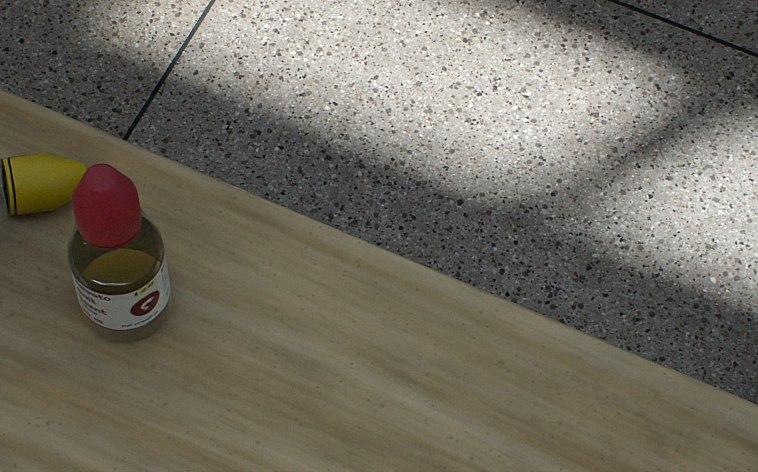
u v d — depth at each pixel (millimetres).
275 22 1890
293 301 772
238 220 790
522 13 1903
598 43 1887
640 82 1865
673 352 1723
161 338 762
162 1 1899
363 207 1789
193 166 1807
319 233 788
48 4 1894
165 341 762
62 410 746
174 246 783
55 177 772
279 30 1886
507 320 770
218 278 776
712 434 748
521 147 1826
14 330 763
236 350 761
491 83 1861
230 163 1809
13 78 1851
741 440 747
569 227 1784
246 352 760
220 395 751
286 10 1898
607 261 1767
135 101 1841
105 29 1881
